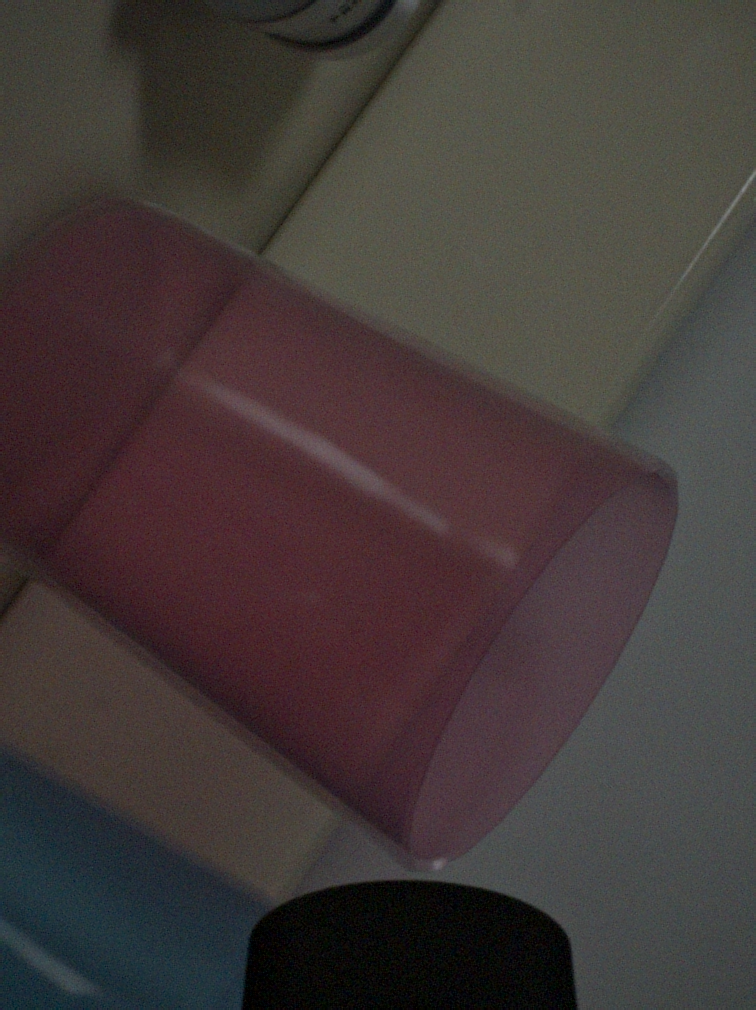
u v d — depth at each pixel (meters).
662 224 0.472
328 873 0.465
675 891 0.452
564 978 0.079
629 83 0.481
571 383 0.467
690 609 0.465
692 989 0.447
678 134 0.476
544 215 0.477
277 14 0.394
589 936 0.453
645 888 0.453
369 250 0.482
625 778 0.459
